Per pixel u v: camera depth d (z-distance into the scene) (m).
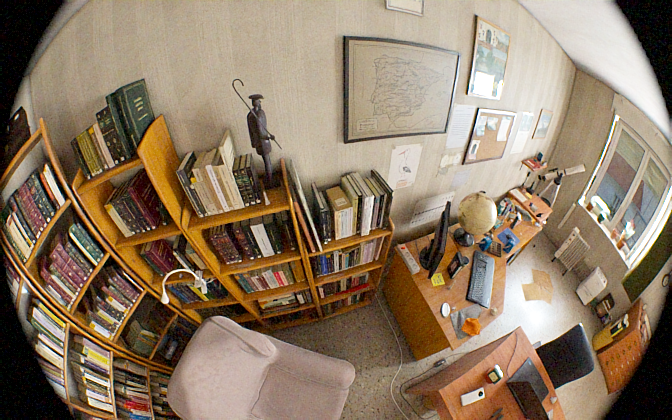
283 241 1.079
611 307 0.735
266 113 0.776
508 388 0.586
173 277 0.859
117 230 0.624
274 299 1.301
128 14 0.248
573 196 1.708
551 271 1.798
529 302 1.580
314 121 0.868
